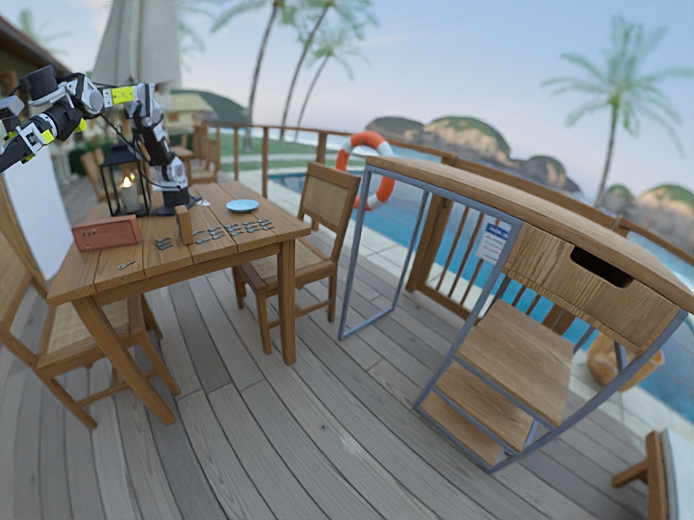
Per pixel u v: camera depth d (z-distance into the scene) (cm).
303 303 155.2
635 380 83.4
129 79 103.7
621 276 55.8
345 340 133.2
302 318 143.3
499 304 100.7
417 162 88.0
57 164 305.2
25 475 29.8
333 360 120.2
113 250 49.3
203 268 61.7
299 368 112.8
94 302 42.3
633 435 74.7
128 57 77.9
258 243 65.8
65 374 71.8
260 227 71.8
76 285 35.8
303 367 113.7
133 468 54.6
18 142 15.4
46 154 103.1
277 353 118.4
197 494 55.7
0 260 35.4
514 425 70.1
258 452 74.9
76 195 286.9
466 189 59.5
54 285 33.6
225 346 115.5
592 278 40.1
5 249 38.7
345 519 58.6
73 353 47.5
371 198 167.9
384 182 154.7
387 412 98.1
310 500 63.0
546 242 47.0
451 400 81.7
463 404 78.5
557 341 81.5
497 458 73.9
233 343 118.3
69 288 34.4
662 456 40.0
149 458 60.1
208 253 56.4
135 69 86.2
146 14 73.4
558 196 93.1
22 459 33.2
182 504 51.0
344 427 90.6
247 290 157.4
